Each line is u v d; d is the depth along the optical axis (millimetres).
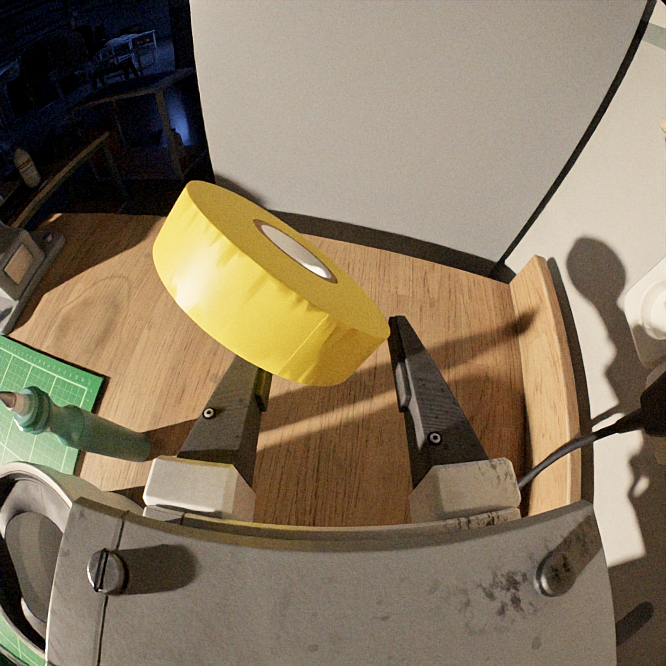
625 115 144
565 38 121
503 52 165
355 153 316
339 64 220
